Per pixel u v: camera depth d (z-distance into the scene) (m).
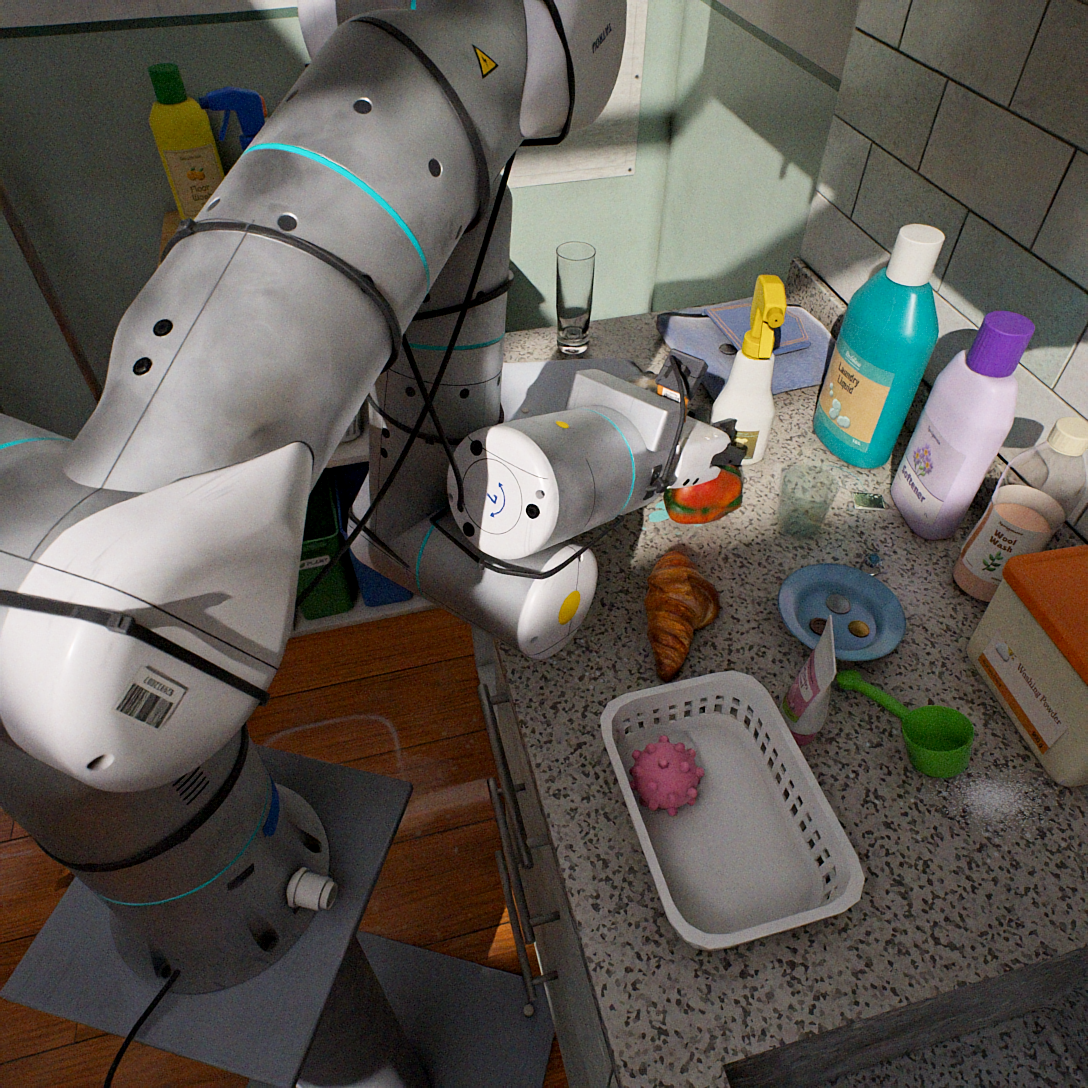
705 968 0.597
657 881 0.581
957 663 0.785
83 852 0.433
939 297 0.950
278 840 0.558
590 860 0.652
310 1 0.471
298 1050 0.541
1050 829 0.670
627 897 0.632
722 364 1.076
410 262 0.376
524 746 0.738
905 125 0.950
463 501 0.594
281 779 0.675
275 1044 0.543
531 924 0.893
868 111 1.008
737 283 1.455
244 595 0.322
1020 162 0.804
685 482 0.747
